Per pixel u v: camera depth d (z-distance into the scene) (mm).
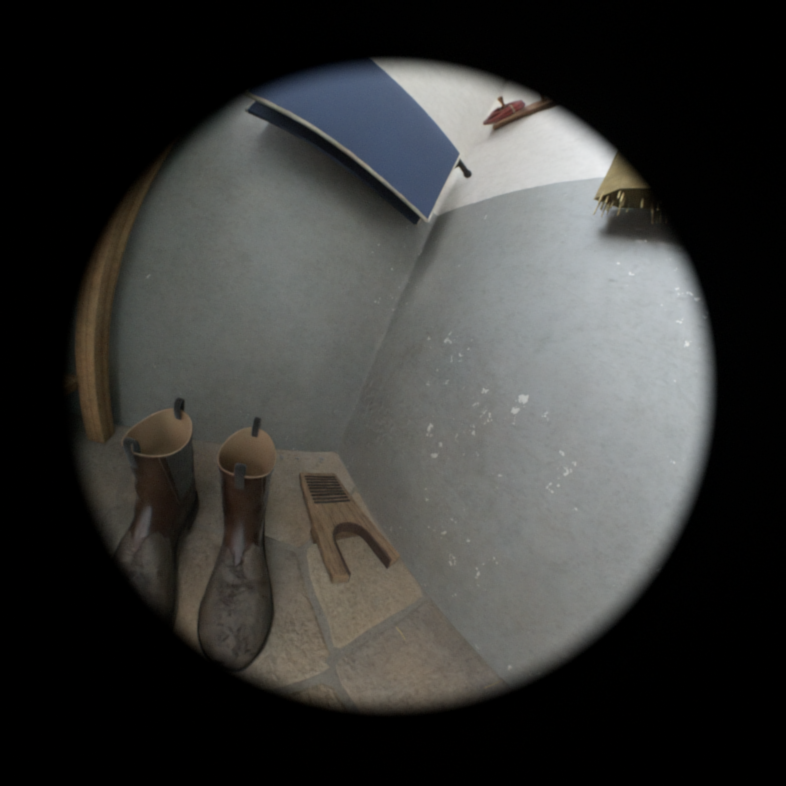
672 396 91
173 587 94
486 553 223
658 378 107
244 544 176
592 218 164
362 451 542
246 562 162
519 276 278
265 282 353
